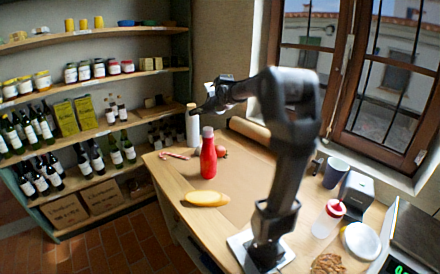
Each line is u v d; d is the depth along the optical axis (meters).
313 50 0.660
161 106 1.360
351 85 0.567
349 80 0.568
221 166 0.713
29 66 0.695
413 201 0.384
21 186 0.679
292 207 0.277
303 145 0.212
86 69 0.791
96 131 0.964
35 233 0.923
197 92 1.320
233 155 0.789
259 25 0.764
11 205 1.067
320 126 0.223
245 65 0.867
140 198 1.385
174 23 1.047
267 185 0.613
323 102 0.702
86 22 0.735
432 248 0.203
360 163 0.582
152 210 1.412
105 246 1.024
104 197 1.154
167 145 1.427
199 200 0.519
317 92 0.226
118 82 1.177
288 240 0.408
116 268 0.892
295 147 0.212
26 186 0.704
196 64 1.220
